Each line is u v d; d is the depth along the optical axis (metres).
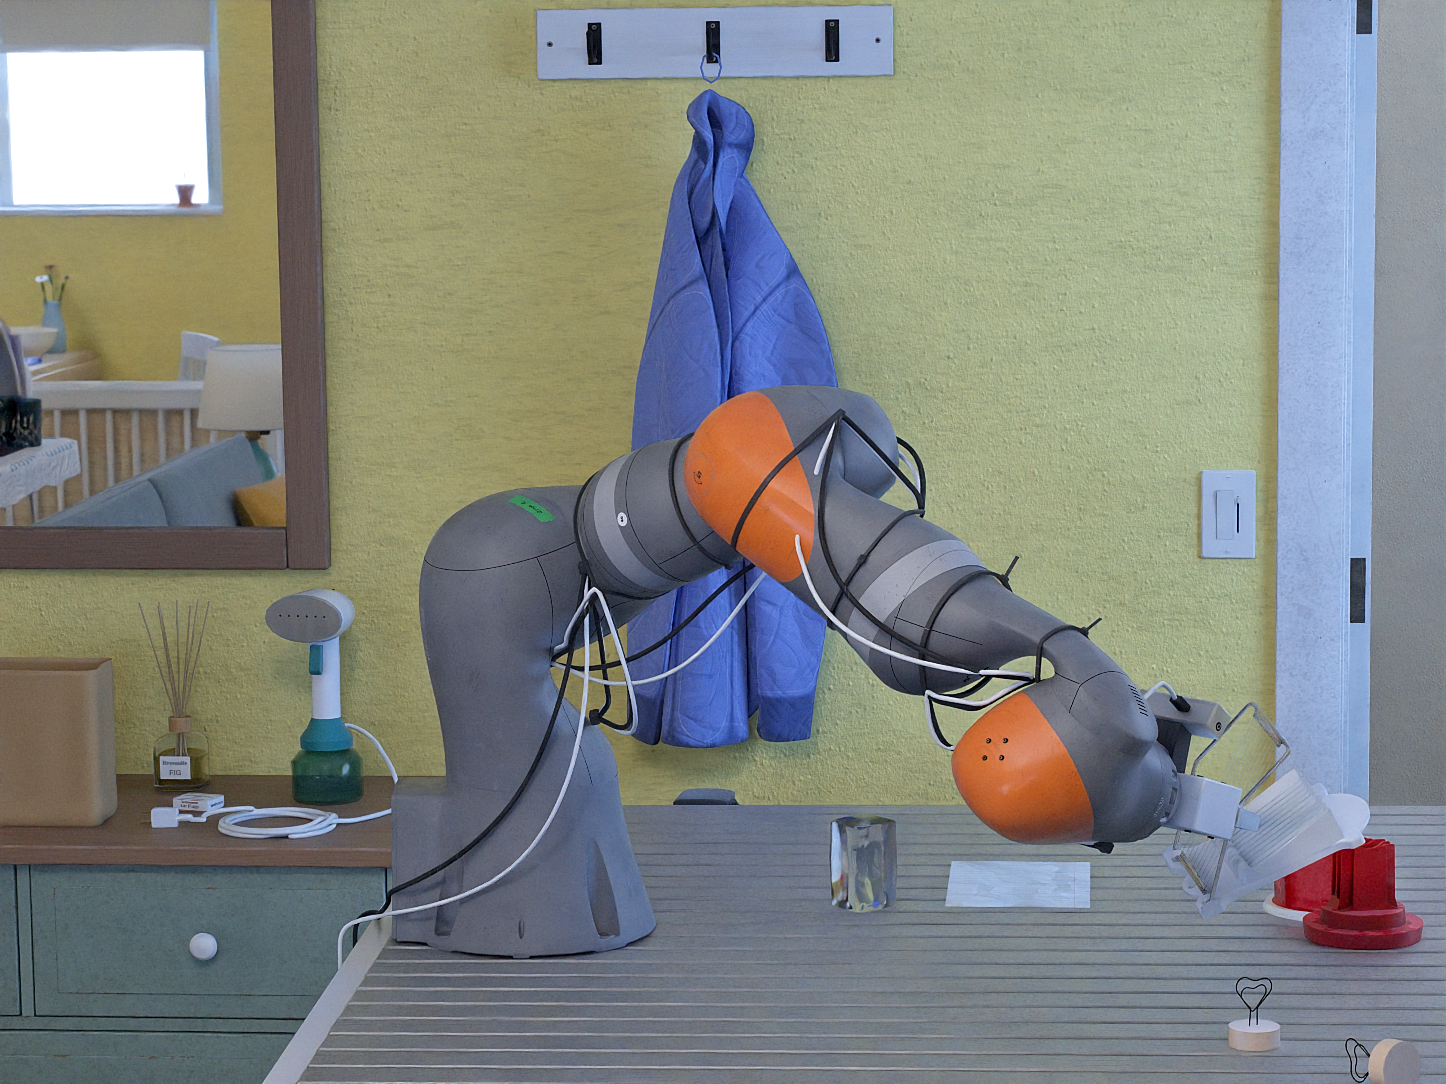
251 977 4.629
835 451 3.351
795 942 3.705
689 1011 3.451
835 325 4.884
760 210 4.789
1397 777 7.726
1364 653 5.010
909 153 4.843
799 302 4.792
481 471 4.958
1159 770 3.231
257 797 4.878
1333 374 4.811
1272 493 4.857
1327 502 4.834
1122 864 4.029
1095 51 4.801
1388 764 7.725
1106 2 4.792
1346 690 4.930
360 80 4.902
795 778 4.972
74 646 5.047
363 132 4.911
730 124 4.784
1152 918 3.785
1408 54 7.523
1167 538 4.878
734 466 3.310
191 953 4.605
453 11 4.877
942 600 3.228
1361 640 5.008
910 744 4.950
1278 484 4.838
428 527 4.975
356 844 4.589
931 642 3.230
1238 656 4.890
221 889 4.617
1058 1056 3.286
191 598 5.021
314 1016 3.463
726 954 3.661
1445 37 7.511
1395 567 7.667
